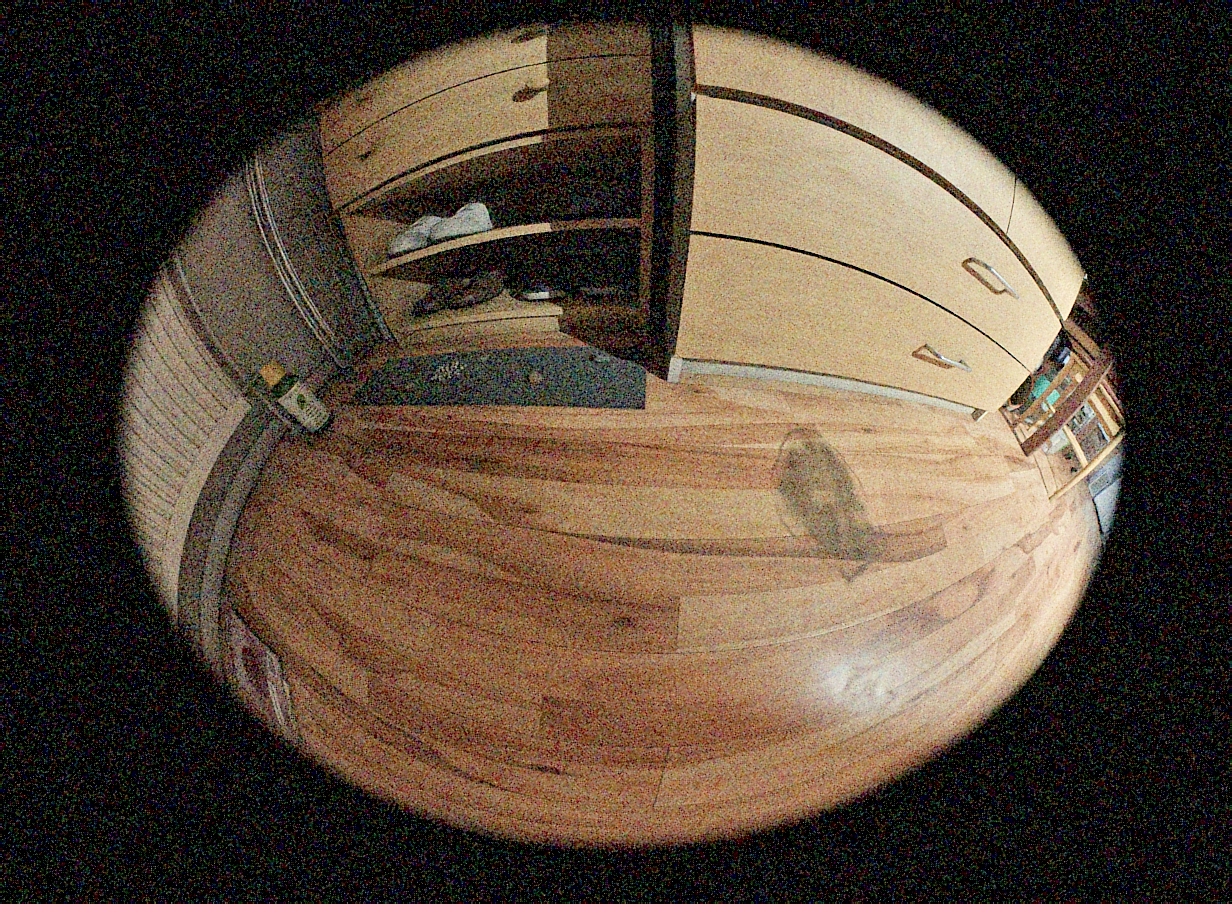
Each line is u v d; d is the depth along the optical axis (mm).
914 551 196
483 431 341
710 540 243
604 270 465
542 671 155
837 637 152
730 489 280
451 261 588
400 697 100
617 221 305
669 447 320
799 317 259
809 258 192
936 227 87
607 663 163
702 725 108
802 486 277
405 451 319
